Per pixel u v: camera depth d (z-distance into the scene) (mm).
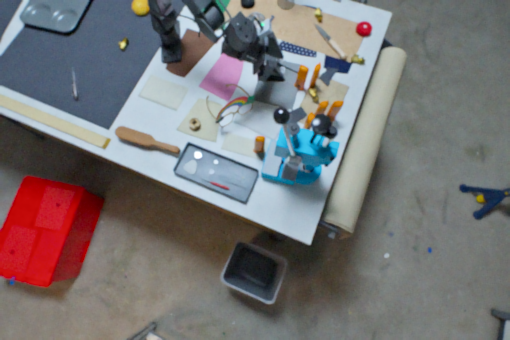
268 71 744
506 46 2001
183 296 1583
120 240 1682
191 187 832
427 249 1621
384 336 1500
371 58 945
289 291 1576
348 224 838
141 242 1675
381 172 1759
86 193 1541
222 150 864
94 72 957
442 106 1879
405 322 1516
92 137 880
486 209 1604
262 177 835
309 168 756
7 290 1617
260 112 897
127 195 1760
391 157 1786
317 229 1670
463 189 1711
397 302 1545
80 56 977
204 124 890
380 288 1568
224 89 925
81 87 941
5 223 1461
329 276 1593
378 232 1655
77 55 979
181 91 926
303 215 800
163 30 874
